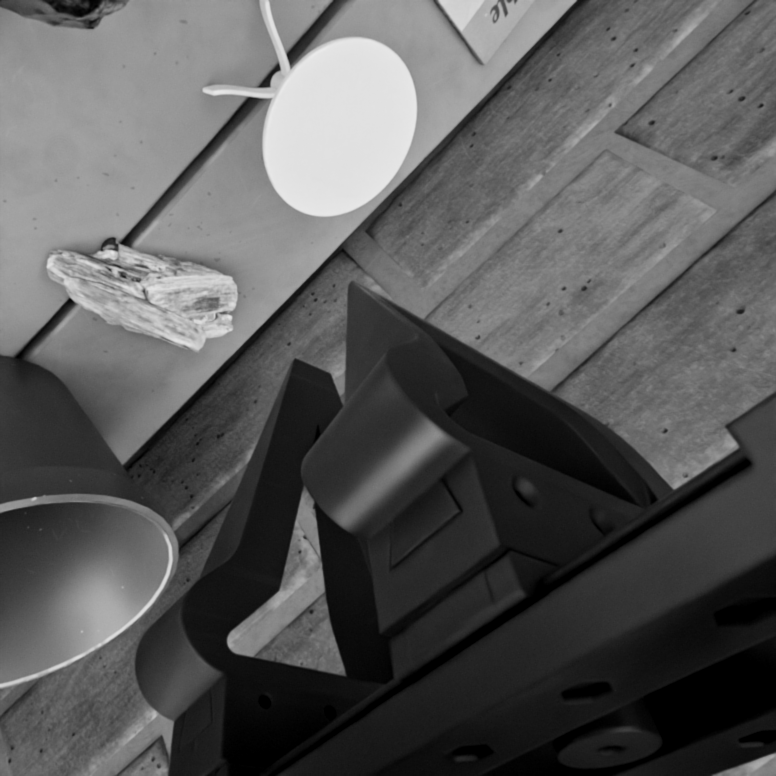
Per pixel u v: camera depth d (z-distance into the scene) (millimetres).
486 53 309
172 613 108
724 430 239
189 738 106
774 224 254
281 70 257
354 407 77
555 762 79
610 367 268
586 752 67
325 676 113
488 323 306
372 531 80
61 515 332
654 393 255
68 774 346
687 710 69
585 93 320
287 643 305
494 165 335
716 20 299
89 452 263
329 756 76
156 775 318
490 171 335
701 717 67
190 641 103
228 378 384
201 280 302
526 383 110
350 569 136
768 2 287
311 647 298
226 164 289
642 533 55
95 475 244
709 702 67
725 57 288
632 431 255
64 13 161
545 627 56
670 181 285
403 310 132
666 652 52
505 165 331
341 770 73
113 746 338
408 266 343
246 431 362
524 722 61
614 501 82
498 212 324
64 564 320
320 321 360
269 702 105
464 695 61
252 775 96
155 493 384
